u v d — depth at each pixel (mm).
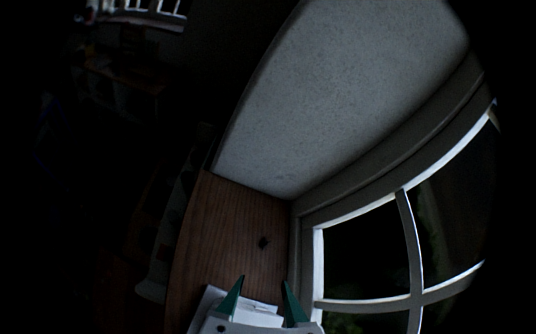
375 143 228
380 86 147
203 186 318
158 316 291
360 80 150
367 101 171
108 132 891
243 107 210
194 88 1014
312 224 336
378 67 128
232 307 89
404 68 112
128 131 869
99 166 723
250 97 196
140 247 434
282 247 338
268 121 225
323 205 320
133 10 448
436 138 117
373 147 237
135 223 477
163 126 928
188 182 507
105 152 811
